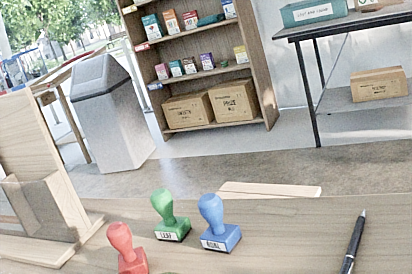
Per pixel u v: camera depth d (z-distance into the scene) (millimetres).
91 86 2468
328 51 2576
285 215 436
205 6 2676
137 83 4262
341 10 1879
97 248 489
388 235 344
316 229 393
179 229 444
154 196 439
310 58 2650
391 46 2360
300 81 2758
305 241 380
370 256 327
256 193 1032
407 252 313
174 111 2881
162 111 3018
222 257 399
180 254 426
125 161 2624
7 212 571
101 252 476
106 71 2459
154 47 3000
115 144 2587
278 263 362
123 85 2618
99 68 2489
